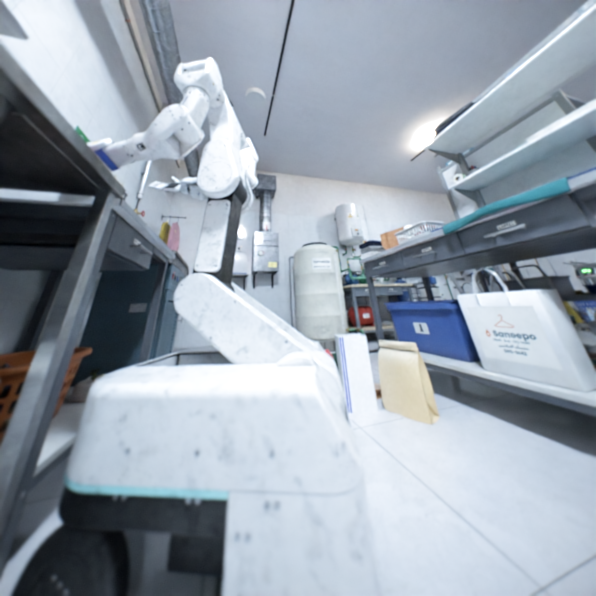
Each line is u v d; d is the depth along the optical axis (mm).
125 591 334
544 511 534
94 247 593
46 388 465
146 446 371
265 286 3277
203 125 3061
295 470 334
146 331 1188
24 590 330
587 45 1038
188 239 3244
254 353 547
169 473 352
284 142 3447
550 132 1085
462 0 1908
